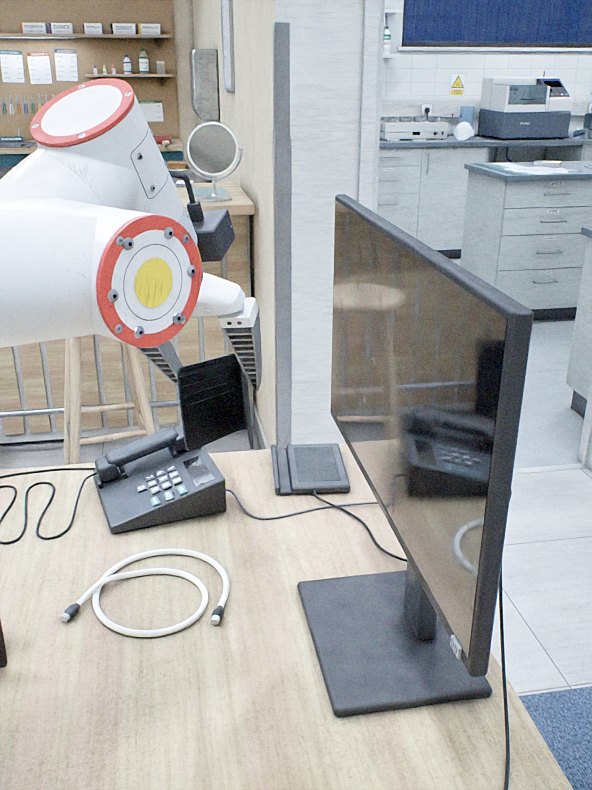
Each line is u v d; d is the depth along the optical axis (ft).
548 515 8.463
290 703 2.750
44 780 2.451
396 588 3.288
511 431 1.756
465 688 2.755
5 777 2.461
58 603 3.266
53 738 2.605
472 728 2.646
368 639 2.993
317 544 3.675
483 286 1.831
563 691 6.060
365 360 2.886
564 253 14.415
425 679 2.796
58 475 4.301
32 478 4.269
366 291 2.806
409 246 2.297
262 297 9.000
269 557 3.576
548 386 11.932
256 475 4.302
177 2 18.267
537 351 13.425
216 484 3.851
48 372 9.695
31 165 1.735
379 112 7.656
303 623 3.149
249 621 3.160
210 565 3.518
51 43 18.103
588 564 7.622
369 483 2.957
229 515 3.915
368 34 6.987
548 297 14.713
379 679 2.796
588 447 9.402
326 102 7.190
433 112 20.120
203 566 3.511
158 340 1.544
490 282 14.679
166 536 3.737
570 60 20.341
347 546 3.659
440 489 2.161
